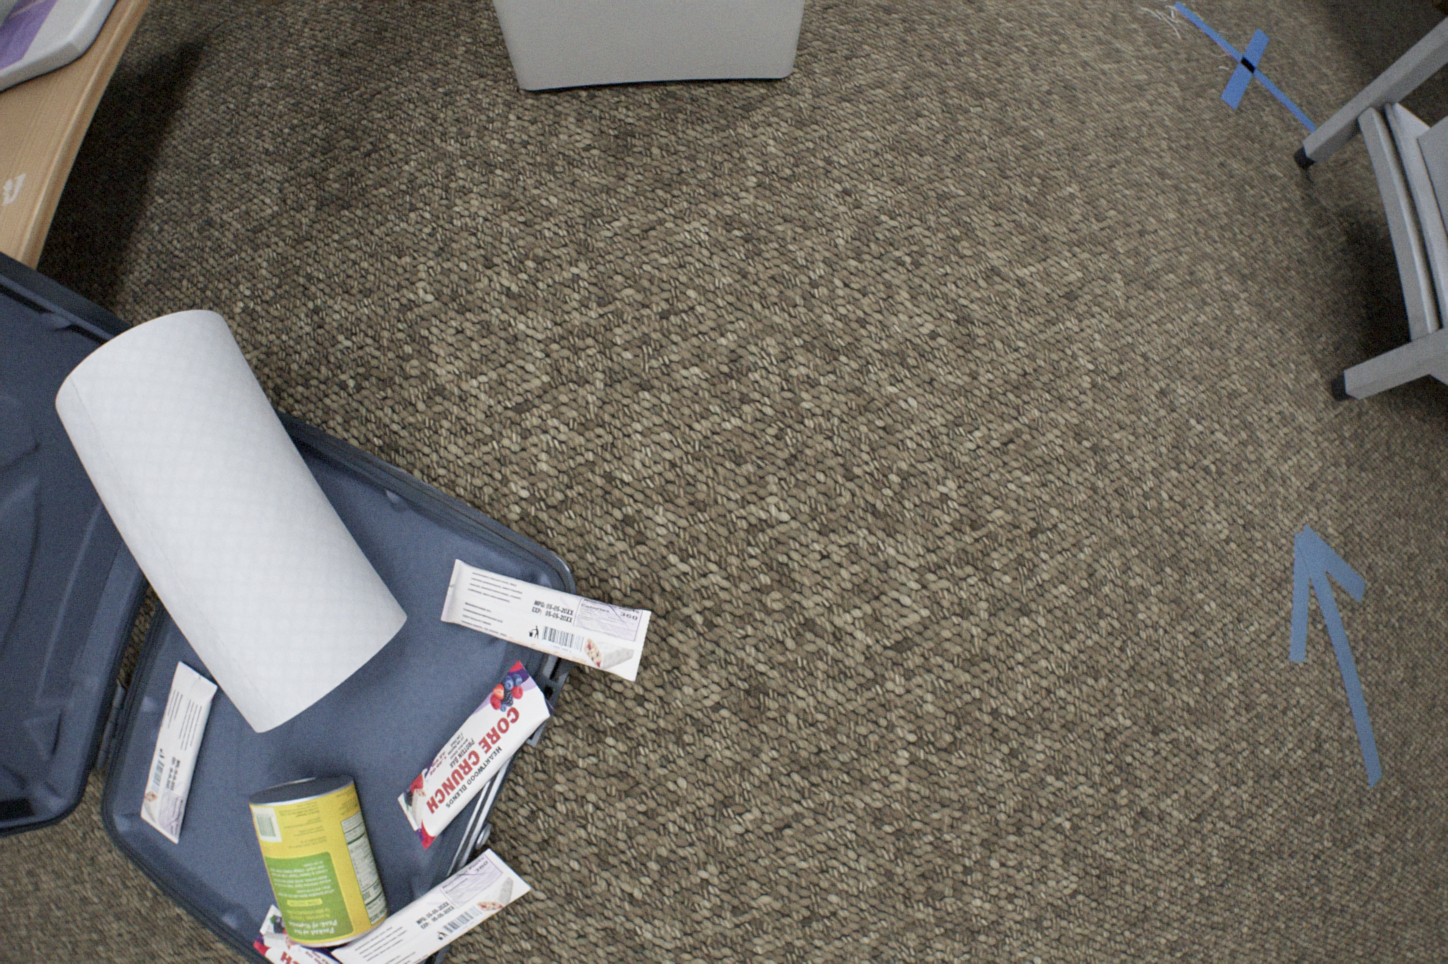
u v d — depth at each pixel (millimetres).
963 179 518
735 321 482
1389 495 461
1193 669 425
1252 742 409
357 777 389
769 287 489
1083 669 426
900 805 404
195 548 277
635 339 477
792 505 451
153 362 275
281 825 314
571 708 416
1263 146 555
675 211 503
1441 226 370
